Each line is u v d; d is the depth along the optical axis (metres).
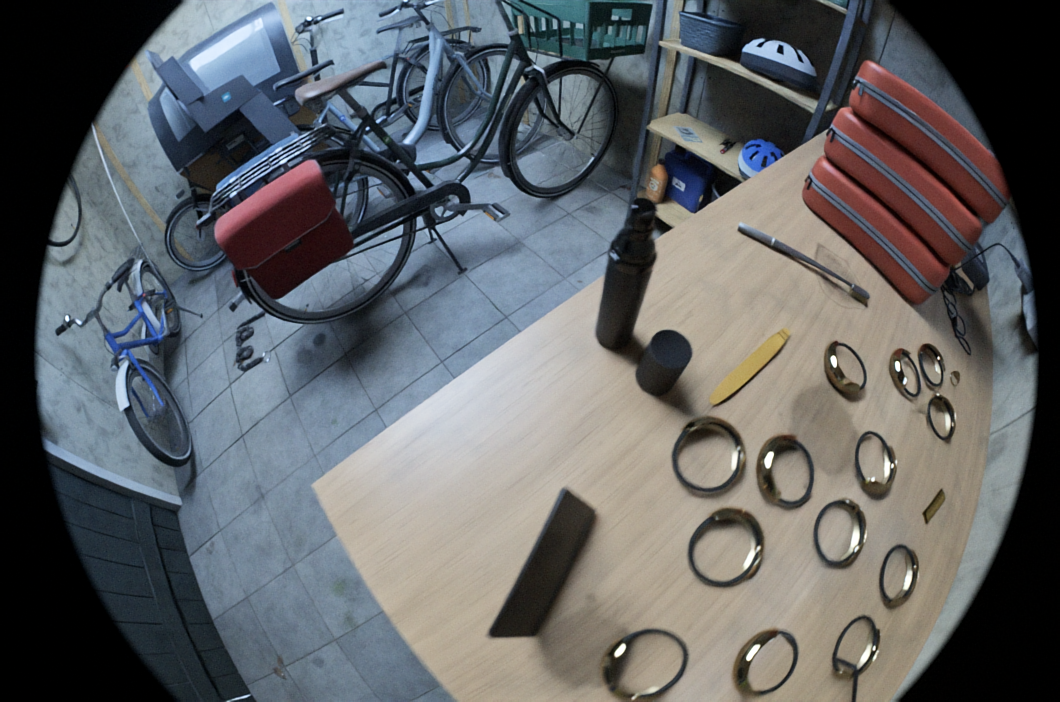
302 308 1.474
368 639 0.832
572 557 0.216
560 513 0.197
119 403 0.705
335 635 0.828
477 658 0.189
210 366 1.344
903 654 0.128
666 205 1.497
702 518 0.231
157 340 1.146
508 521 0.239
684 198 1.443
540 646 0.193
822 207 0.374
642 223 0.191
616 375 0.291
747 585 0.202
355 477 0.255
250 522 1.000
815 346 0.295
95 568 0.364
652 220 0.190
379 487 0.251
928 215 0.235
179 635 0.541
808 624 0.176
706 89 1.109
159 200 1.294
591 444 0.264
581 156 1.947
